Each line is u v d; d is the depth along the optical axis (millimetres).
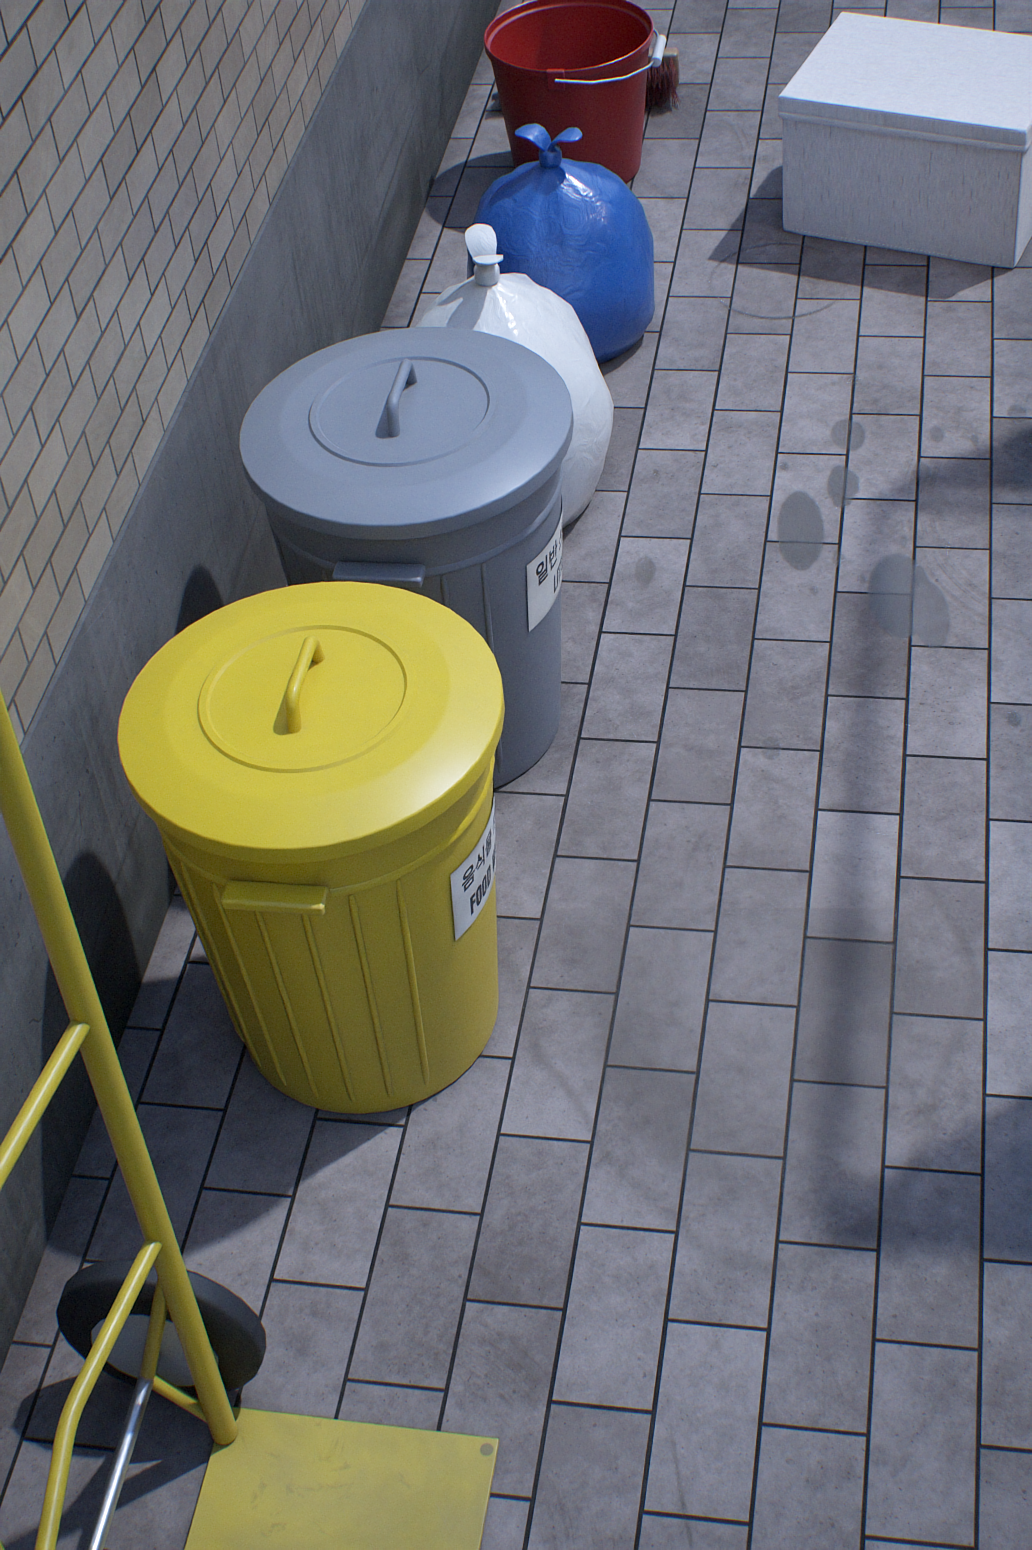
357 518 2336
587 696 2786
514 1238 2211
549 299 2920
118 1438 2087
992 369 3223
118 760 2396
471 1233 2220
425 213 3694
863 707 2726
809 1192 2220
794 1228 2190
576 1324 2134
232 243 2714
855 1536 1951
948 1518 1956
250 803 2022
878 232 3472
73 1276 2028
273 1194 2276
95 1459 2073
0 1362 2147
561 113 3556
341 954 2132
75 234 2212
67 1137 2299
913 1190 2210
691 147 3776
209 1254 2229
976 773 2626
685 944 2473
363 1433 2062
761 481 3076
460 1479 2020
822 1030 2368
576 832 2615
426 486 2349
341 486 2363
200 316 2609
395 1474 2029
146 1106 2374
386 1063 2269
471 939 2236
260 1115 2352
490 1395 2086
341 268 3203
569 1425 2056
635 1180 2249
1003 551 2920
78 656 2265
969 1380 2052
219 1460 2053
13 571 2104
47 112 2124
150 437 2461
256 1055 2348
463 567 2400
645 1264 2176
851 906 2492
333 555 2402
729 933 2479
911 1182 2217
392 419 2400
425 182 3704
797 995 2406
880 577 2902
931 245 3445
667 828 2606
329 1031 2227
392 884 2079
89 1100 2357
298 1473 2037
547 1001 2431
